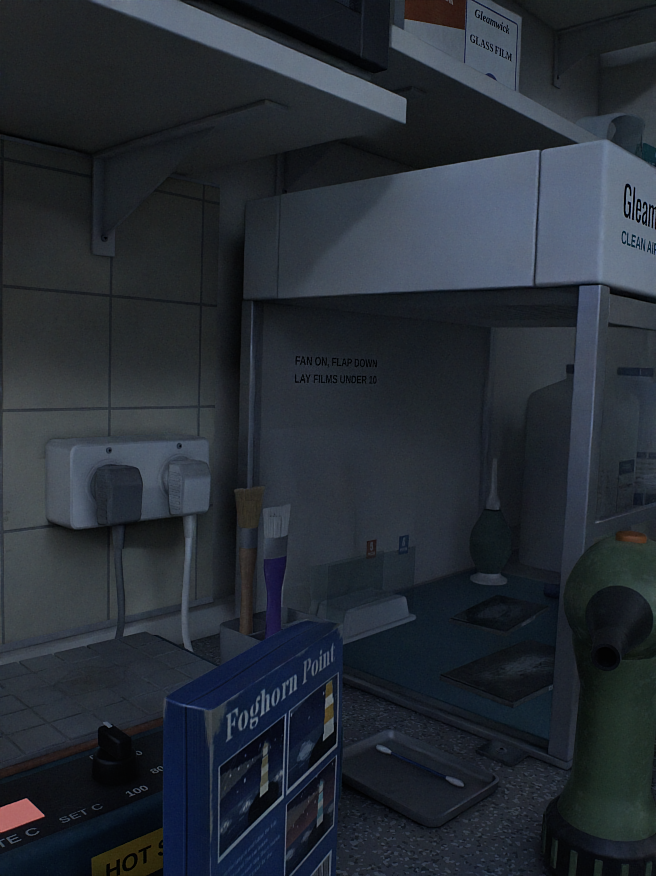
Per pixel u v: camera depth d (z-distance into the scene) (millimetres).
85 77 485
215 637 790
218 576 824
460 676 674
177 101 527
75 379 676
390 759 548
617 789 410
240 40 448
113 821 363
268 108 525
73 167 656
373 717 620
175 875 285
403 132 847
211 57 448
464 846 451
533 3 1137
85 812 365
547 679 672
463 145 888
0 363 626
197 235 756
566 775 536
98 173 669
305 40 504
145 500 689
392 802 485
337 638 369
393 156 946
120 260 697
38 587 667
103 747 397
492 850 448
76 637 689
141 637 581
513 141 864
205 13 428
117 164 658
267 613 580
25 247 633
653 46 1287
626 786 409
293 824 339
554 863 422
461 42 902
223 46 440
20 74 481
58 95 519
